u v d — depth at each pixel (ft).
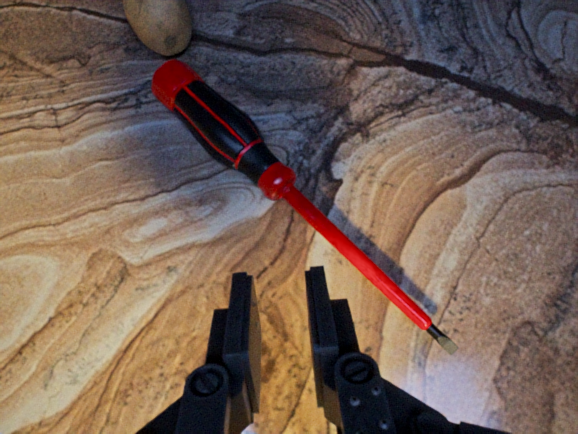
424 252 0.804
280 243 0.823
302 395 0.742
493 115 0.878
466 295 0.777
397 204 0.833
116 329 0.791
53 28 1.002
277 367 0.758
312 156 0.872
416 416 0.340
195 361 0.768
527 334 0.752
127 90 0.940
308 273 0.479
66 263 0.833
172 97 0.833
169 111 0.919
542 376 0.731
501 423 0.713
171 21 0.840
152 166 0.883
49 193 0.878
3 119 0.936
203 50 0.960
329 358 0.386
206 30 0.976
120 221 0.852
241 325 0.410
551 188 0.827
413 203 0.832
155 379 0.762
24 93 0.953
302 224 0.831
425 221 0.821
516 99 0.886
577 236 0.797
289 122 0.897
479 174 0.843
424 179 0.845
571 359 0.736
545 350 0.743
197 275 0.813
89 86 0.948
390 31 0.950
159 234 0.840
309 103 0.907
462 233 0.810
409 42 0.939
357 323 0.773
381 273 0.724
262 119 0.902
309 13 0.975
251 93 0.922
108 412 0.750
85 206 0.865
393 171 0.854
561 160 0.842
